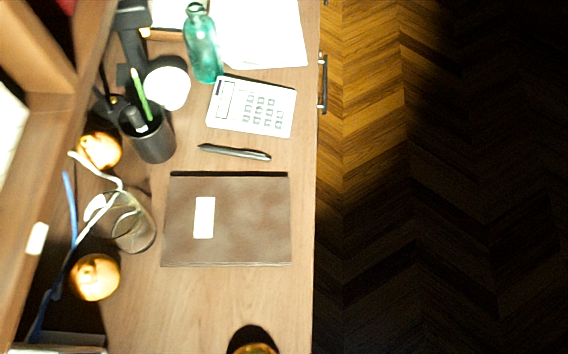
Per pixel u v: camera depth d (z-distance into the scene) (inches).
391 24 80.41
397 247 61.50
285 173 27.46
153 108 25.89
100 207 22.80
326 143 68.74
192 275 24.47
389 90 73.68
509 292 59.11
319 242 61.53
